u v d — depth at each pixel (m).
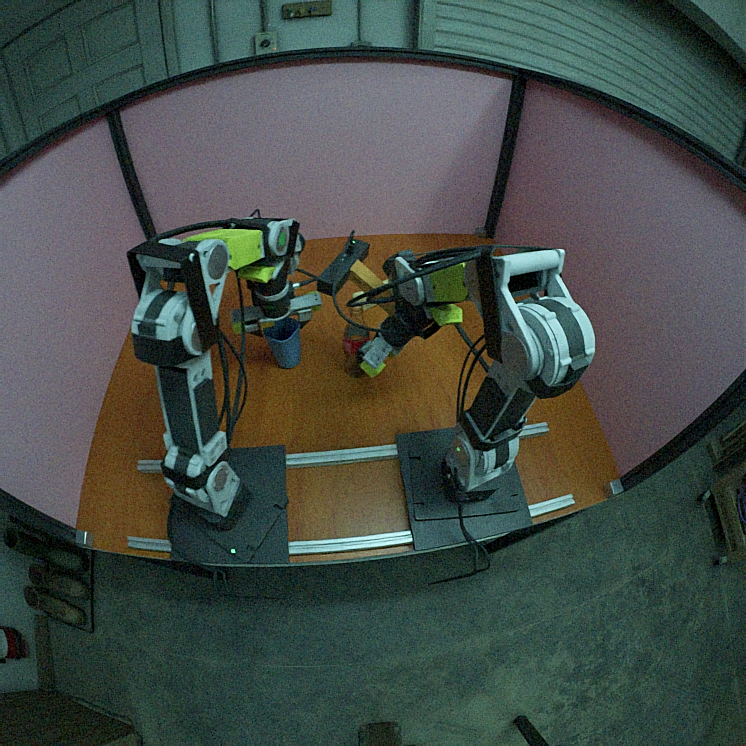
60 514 0.436
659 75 0.725
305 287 0.870
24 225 0.356
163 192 0.786
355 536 0.512
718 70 0.517
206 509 0.436
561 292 0.279
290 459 0.573
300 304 0.593
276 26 0.758
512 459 0.421
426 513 0.500
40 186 0.372
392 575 1.160
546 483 0.555
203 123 0.653
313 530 0.516
